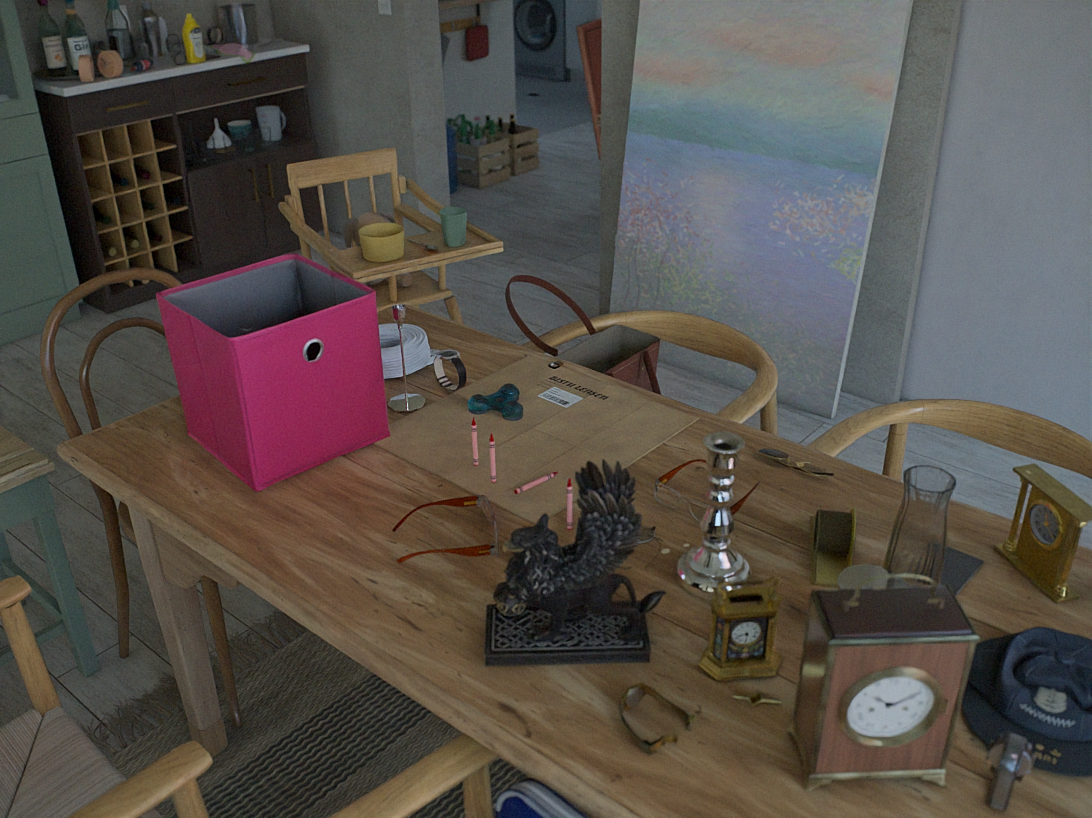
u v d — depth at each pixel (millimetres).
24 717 1683
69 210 4215
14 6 3686
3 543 2561
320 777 2143
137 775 1266
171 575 1916
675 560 1537
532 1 8377
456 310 3041
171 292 1775
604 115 3871
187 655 2046
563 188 5851
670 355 3821
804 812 1129
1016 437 1996
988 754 1143
